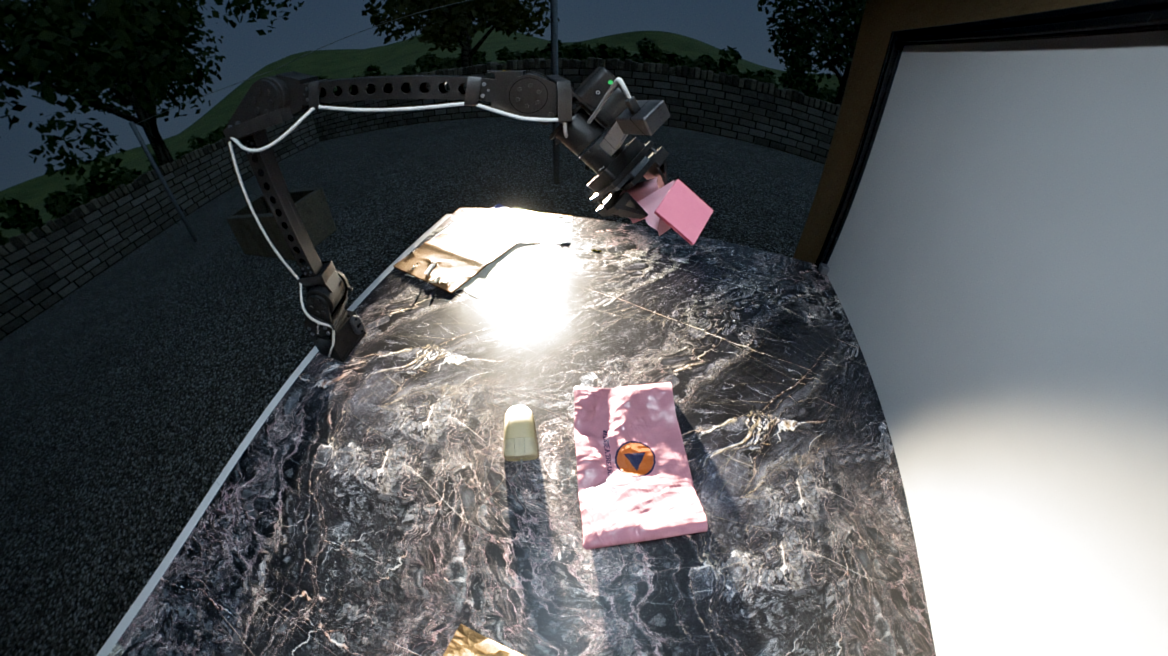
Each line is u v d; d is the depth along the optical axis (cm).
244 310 208.5
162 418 128.0
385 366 65.4
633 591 37.2
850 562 34.9
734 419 56.5
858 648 25.4
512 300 80.0
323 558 36.9
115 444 107.4
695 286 84.1
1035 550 15.6
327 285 56.1
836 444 50.6
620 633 33.0
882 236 60.9
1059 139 16.6
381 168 449.8
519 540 42.8
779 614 31.9
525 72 37.8
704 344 69.8
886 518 38.5
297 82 30.4
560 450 53.5
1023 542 17.3
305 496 43.7
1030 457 19.5
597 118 39.5
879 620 27.3
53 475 81.4
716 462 50.8
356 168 474.5
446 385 62.4
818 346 68.8
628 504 44.8
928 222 44.1
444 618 33.6
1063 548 13.0
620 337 71.4
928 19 41.8
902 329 52.0
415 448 52.7
